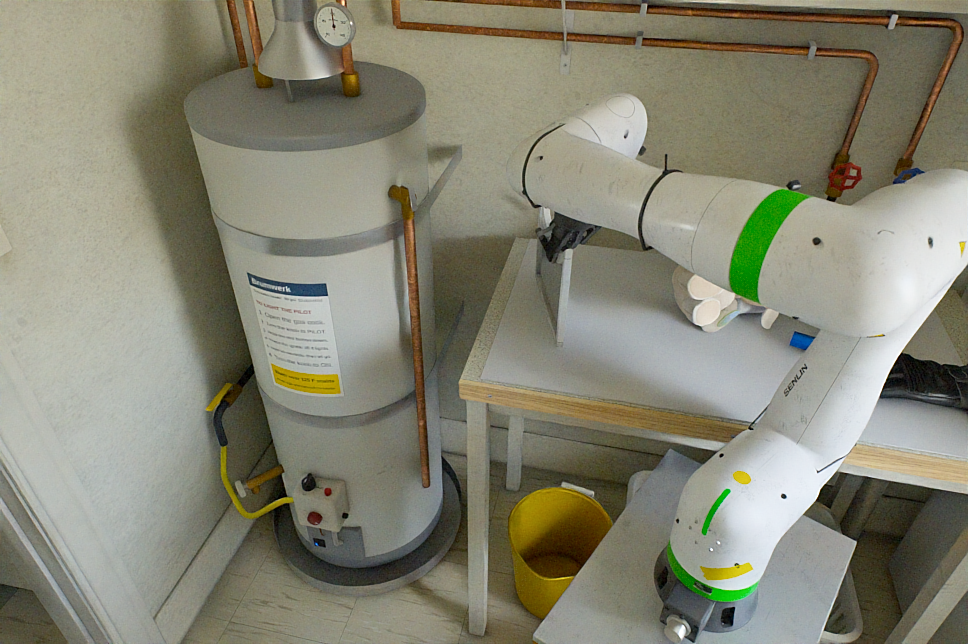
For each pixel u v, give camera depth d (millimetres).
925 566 1759
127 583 1526
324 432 1572
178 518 1713
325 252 1280
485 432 1331
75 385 1315
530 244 1643
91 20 1233
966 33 1291
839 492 1866
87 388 1346
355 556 1842
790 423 973
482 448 1360
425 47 1527
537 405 1233
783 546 1129
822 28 1335
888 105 1389
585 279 1521
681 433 1194
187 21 1481
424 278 1493
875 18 1275
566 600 1046
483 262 1832
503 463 2268
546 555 1986
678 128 1506
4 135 1097
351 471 1655
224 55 1624
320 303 1349
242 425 1952
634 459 2120
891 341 846
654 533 1145
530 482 2206
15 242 1142
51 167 1191
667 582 1035
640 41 1382
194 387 1694
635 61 1445
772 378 1259
